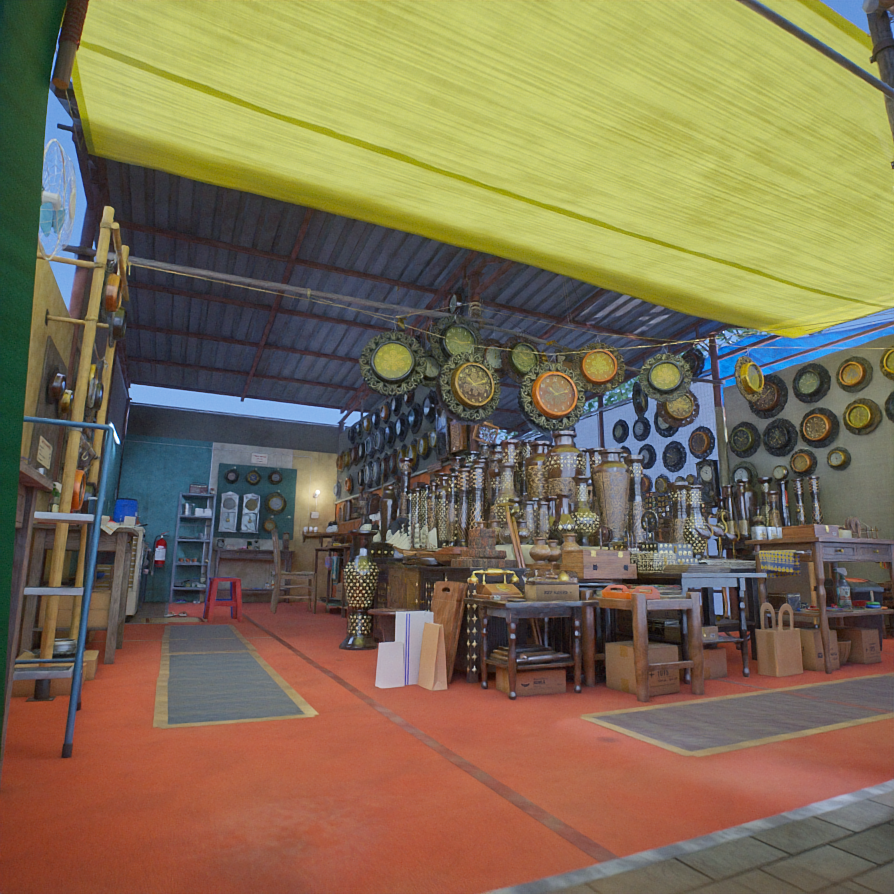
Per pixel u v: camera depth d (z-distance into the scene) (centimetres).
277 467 931.7
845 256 428.8
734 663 353.9
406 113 297.8
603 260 458.7
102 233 273.4
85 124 332.1
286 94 290.8
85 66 285.8
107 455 207.7
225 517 882.4
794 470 595.1
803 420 589.8
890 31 230.7
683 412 647.1
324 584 930.4
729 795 145.3
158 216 523.2
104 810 130.5
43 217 202.2
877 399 528.6
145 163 369.6
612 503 387.3
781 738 194.1
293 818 130.2
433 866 109.9
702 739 194.3
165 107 309.7
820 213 372.8
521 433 1087.9
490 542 319.3
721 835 122.4
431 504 463.0
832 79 267.7
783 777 157.4
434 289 653.3
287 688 269.7
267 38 256.4
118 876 102.5
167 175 475.6
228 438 910.0
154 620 565.5
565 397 458.6
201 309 683.5
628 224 393.0
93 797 137.6
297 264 593.8
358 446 841.7
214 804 136.5
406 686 280.4
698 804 139.8
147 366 821.8
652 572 312.5
